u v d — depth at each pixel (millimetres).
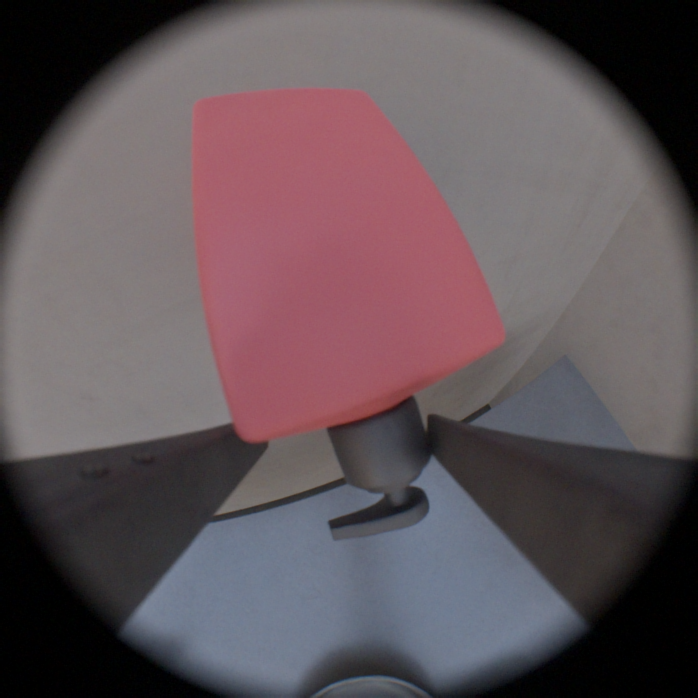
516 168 188
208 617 189
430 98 119
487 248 272
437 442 83
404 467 73
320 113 66
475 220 229
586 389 395
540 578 206
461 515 287
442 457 77
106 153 75
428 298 60
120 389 198
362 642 182
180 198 117
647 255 354
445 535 271
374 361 54
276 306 51
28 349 114
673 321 332
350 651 175
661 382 382
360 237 58
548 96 127
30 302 97
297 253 54
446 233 66
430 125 136
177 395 246
